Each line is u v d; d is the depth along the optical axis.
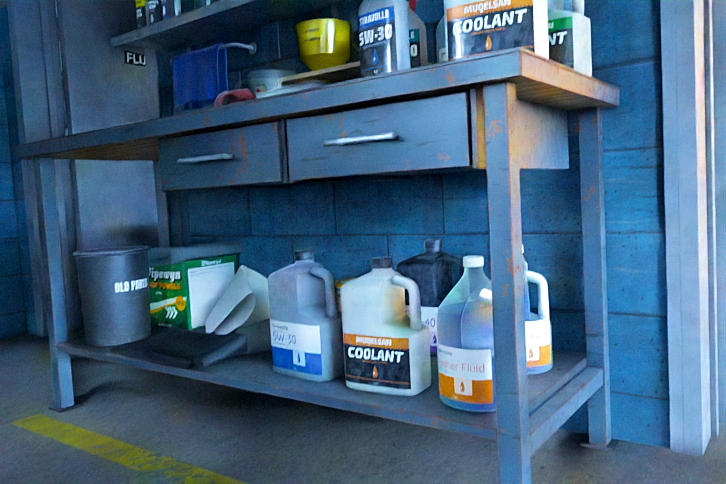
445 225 1.813
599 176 1.487
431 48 1.790
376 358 1.346
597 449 1.523
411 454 1.554
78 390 2.266
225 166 1.493
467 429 1.151
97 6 3.509
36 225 3.256
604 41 1.510
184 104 2.341
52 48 3.328
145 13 2.282
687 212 1.424
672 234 1.446
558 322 1.638
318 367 1.454
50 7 3.320
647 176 1.479
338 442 1.655
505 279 1.078
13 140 3.317
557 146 1.449
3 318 3.320
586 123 1.489
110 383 2.334
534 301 1.672
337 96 1.226
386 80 1.155
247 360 1.694
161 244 2.607
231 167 1.481
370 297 1.341
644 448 1.514
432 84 1.099
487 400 1.194
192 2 2.380
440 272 1.612
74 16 3.384
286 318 1.508
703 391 1.463
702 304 1.457
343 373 1.492
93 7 3.486
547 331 1.430
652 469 1.402
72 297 3.396
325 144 1.249
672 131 1.428
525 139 1.291
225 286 2.266
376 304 1.334
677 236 1.441
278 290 1.519
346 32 1.810
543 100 1.330
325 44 1.777
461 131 1.116
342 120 1.272
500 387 1.102
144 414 1.964
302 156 1.345
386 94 1.158
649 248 1.490
